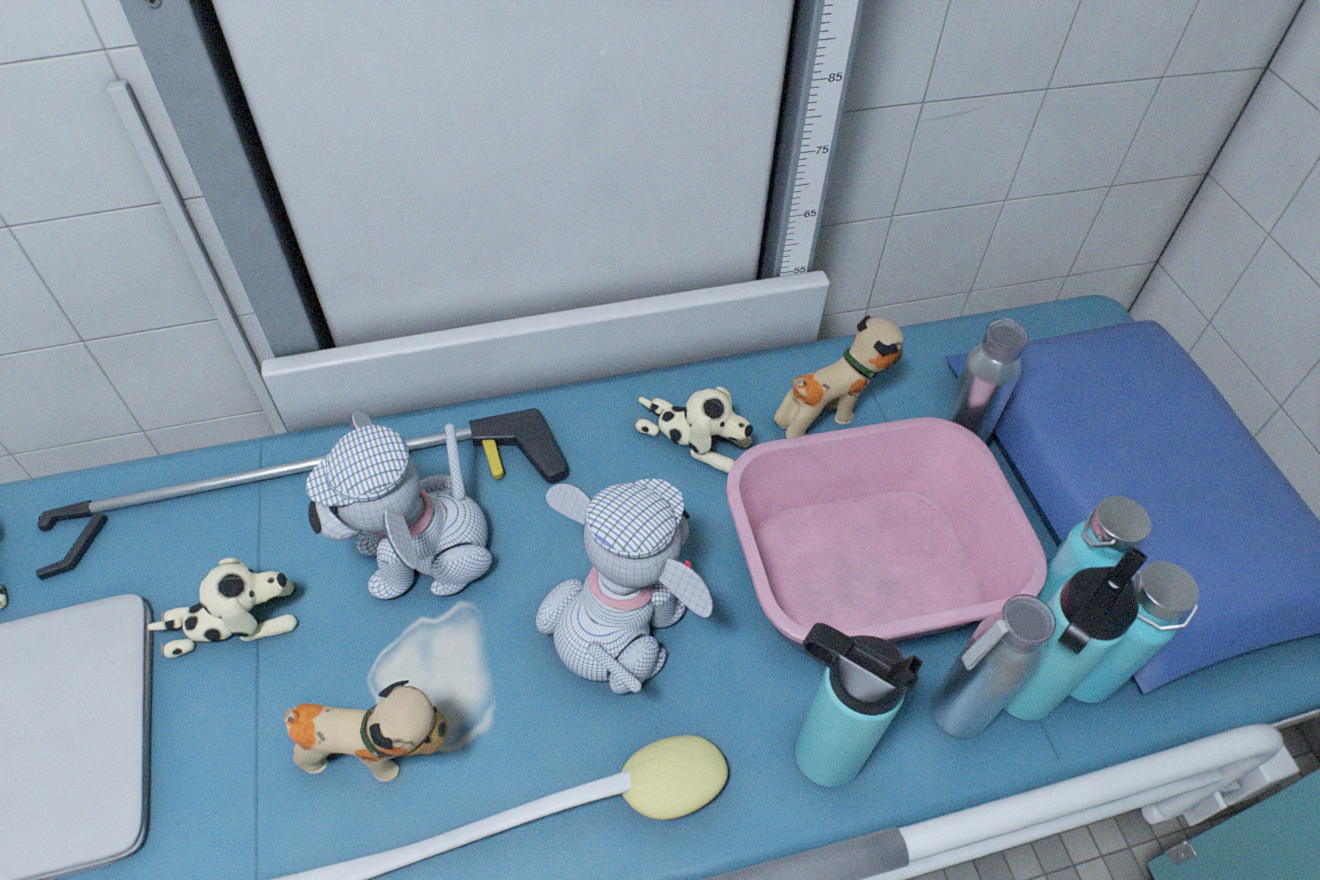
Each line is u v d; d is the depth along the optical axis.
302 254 1.087
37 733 0.928
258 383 1.350
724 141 1.102
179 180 1.083
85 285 1.161
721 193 1.164
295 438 1.208
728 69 1.025
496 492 1.161
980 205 1.460
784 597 1.072
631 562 0.888
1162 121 1.409
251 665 1.007
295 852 0.886
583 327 1.221
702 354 1.324
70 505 1.117
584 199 1.118
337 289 1.130
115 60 0.954
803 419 1.184
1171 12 1.247
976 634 0.862
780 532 1.128
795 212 1.200
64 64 0.942
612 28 0.953
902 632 0.931
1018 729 0.980
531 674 1.010
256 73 0.894
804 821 0.917
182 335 1.265
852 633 0.929
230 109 0.909
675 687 1.004
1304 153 1.337
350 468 0.915
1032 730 0.980
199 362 1.311
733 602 1.071
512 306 1.227
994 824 0.743
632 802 0.892
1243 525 1.038
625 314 1.225
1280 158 1.380
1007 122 1.336
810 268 1.290
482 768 0.944
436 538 1.031
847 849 0.727
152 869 0.871
